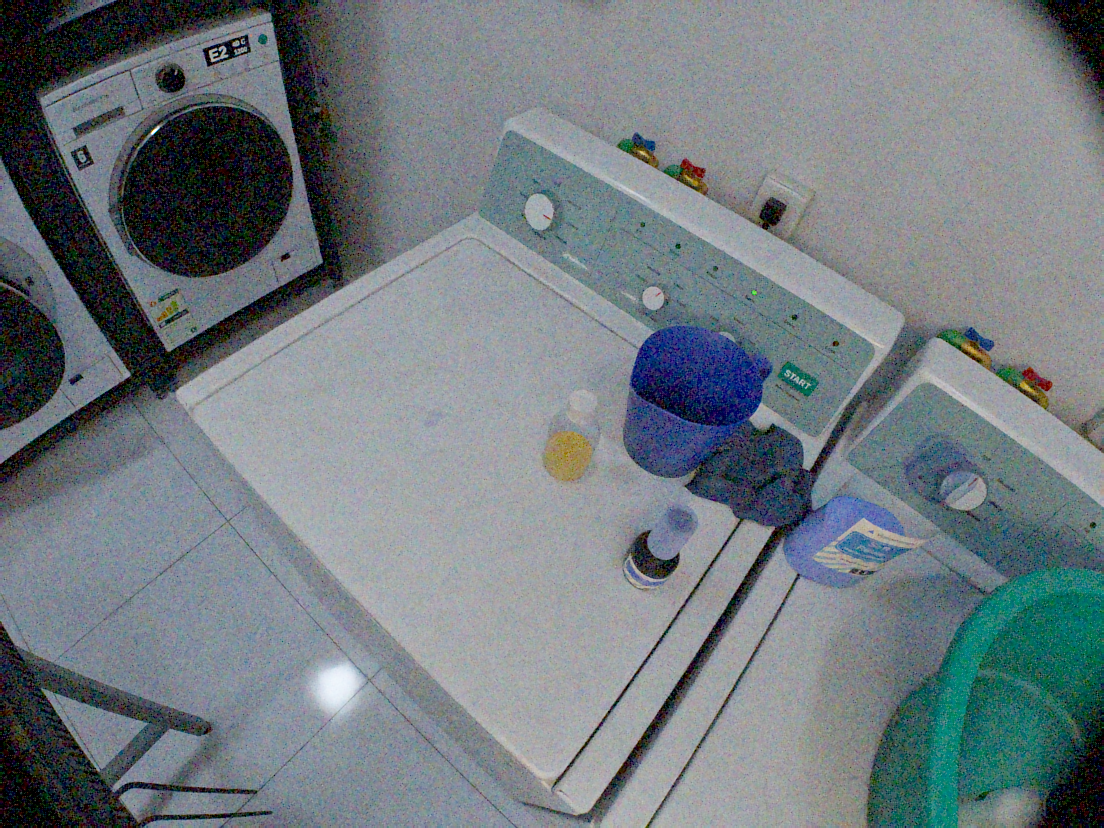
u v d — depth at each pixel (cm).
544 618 58.0
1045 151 67.7
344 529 60.7
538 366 77.8
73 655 124.6
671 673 56.4
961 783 51.7
